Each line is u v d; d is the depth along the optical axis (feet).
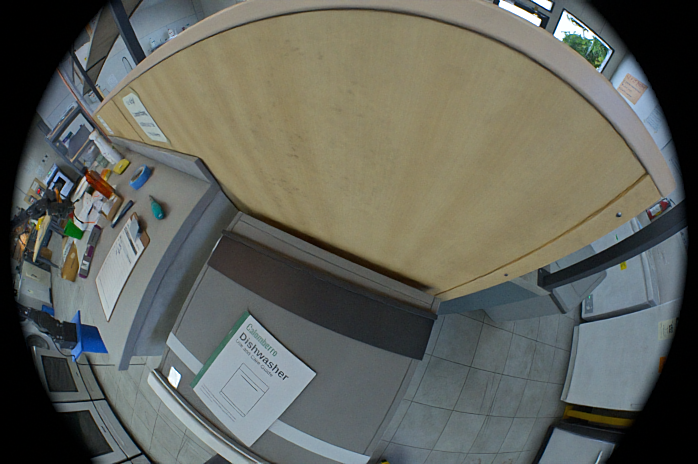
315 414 0.972
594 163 0.214
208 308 1.257
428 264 1.158
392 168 0.638
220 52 0.385
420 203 0.728
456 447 2.354
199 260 1.632
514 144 0.345
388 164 0.630
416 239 0.972
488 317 3.656
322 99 0.493
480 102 0.313
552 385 2.586
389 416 0.963
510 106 0.277
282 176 0.994
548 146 0.285
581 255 1.509
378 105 0.449
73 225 1.033
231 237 1.462
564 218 0.394
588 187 0.267
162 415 2.305
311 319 1.248
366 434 0.905
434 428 2.659
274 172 0.990
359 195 0.863
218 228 1.768
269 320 1.247
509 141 0.347
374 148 0.594
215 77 0.493
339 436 0.898
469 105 0.334
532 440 1.934
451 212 0.684
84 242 1.184
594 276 1.363
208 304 1.271
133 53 0.469
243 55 0.394
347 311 1.273
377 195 0.807
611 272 2.428
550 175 0.336
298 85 0.468
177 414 0.771
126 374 2.551
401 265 1.363
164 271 1.191
